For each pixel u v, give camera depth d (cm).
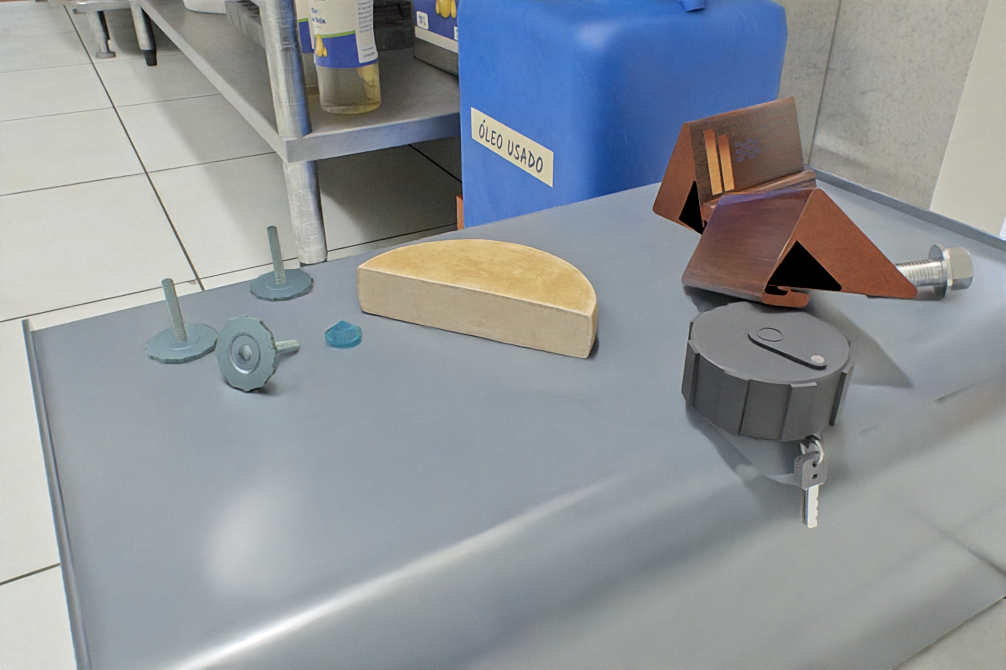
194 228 120.8
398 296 46.3
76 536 32.7
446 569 31.5
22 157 147.9
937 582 51.0
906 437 41.3
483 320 44.8
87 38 234.7
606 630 34.0
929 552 48.2
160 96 182.3
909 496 43.3
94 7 204.4
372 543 32.2
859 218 59.1
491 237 56.5
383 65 122.0
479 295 44.2
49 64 208.0
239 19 142.5
